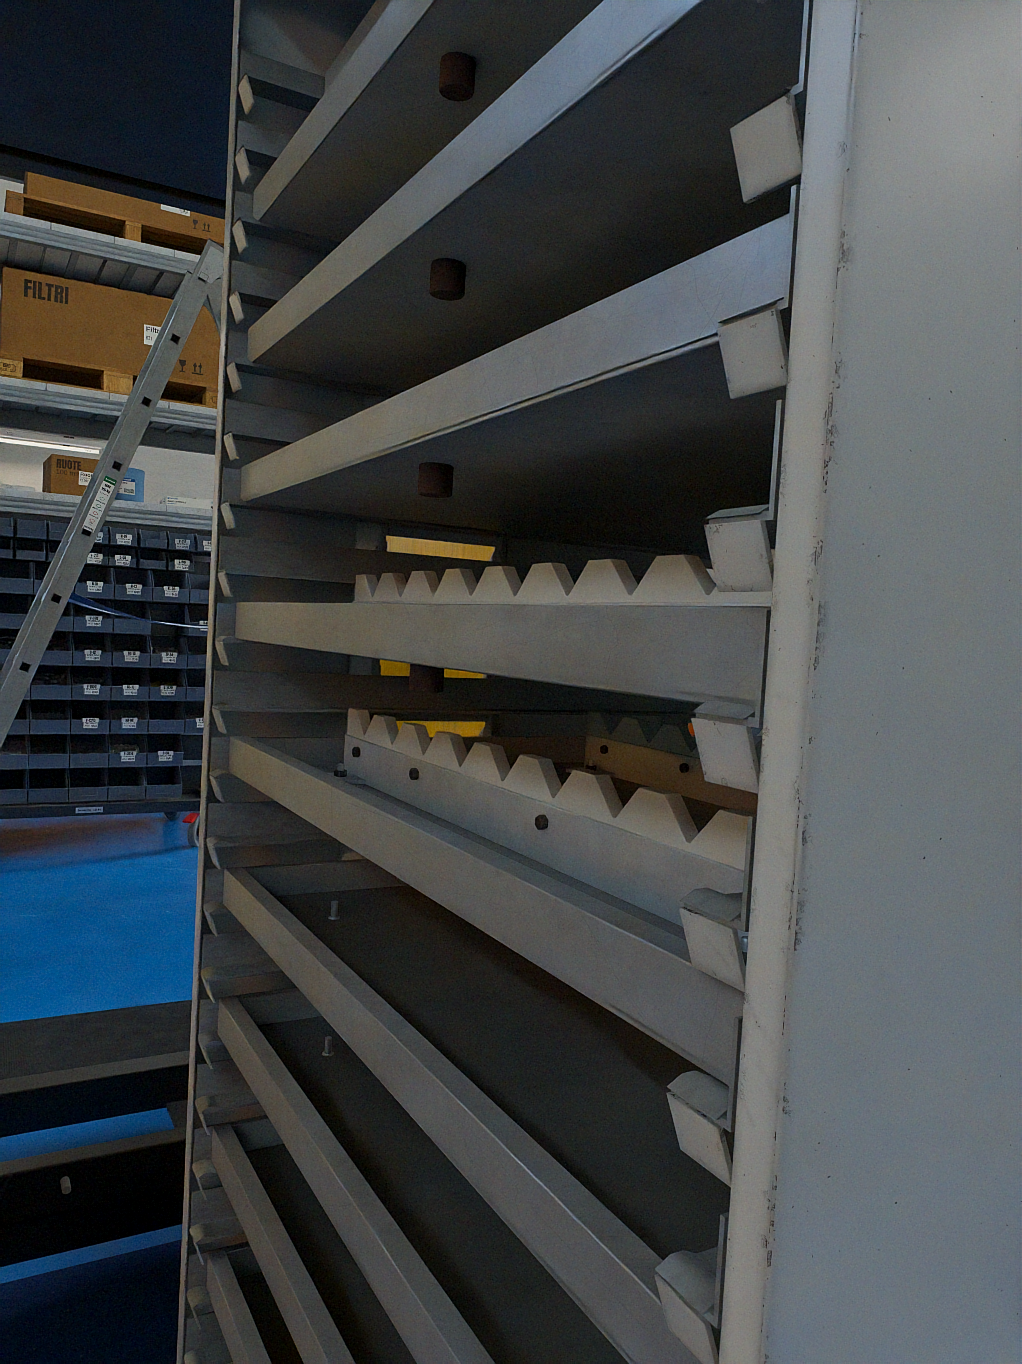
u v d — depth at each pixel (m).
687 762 0.660
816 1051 0.208
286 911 0.582
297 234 0.654
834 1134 0.212
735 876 0.335
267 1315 0.661
